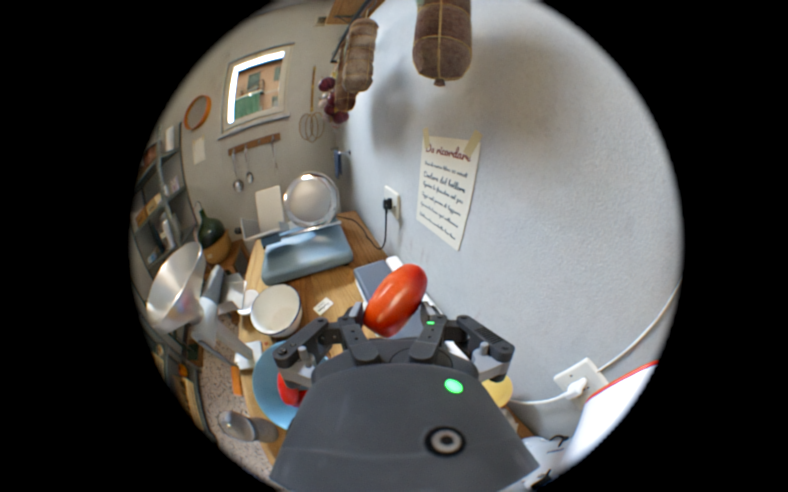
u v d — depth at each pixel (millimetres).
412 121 329
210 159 594
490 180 221
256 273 500
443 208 329
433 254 404
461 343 115
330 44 581
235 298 251
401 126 371
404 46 235
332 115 443
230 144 667
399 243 558
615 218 80
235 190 861
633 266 60
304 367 66
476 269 293
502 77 130
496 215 230
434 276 423
